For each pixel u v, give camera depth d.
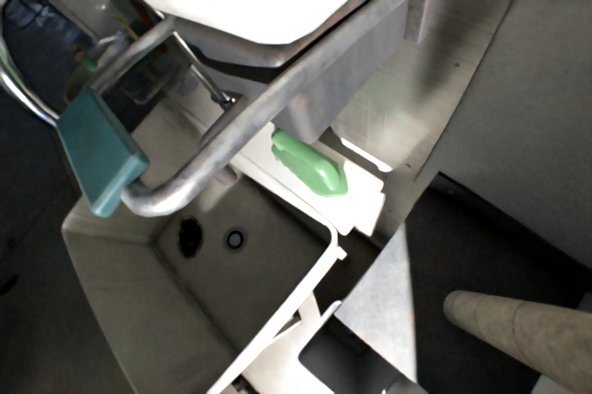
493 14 0.111
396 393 0.641
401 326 0.283
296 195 0.406
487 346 0.249
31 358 1.421
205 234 0.772
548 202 0.191
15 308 1.621
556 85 0.118
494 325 0.160
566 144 0.139
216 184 0.828
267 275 0.680
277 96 0.079
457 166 0.257
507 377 0.232
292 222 0.717
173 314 0.592
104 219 0.631
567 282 0.248
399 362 0.268
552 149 0.151
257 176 0.552
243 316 0.655
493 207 0.260
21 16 4.804
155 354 0.443
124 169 0.071
